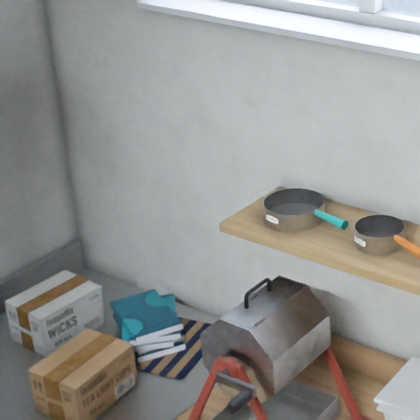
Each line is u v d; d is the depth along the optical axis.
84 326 2.572
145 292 2.634
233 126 2.385
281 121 2.294
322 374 2.427
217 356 2.080
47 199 2.759
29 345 2.518
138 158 2.622
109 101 2.602
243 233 2.157
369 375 2.409
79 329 2.559
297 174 2.327
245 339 2.010
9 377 2.418
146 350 2.483
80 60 2.606
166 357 2.489
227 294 2.624
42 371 2.244
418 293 1.943
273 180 2.377
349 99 2.161
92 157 2.727
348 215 2.220
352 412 2.252
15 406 2.314
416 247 1.999
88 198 2.805
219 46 2.315
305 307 2.117
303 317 2.100
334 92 2.177
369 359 2.389
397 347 2.354
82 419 2.226
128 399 2.339
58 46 2.635
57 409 2.245
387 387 2.159
